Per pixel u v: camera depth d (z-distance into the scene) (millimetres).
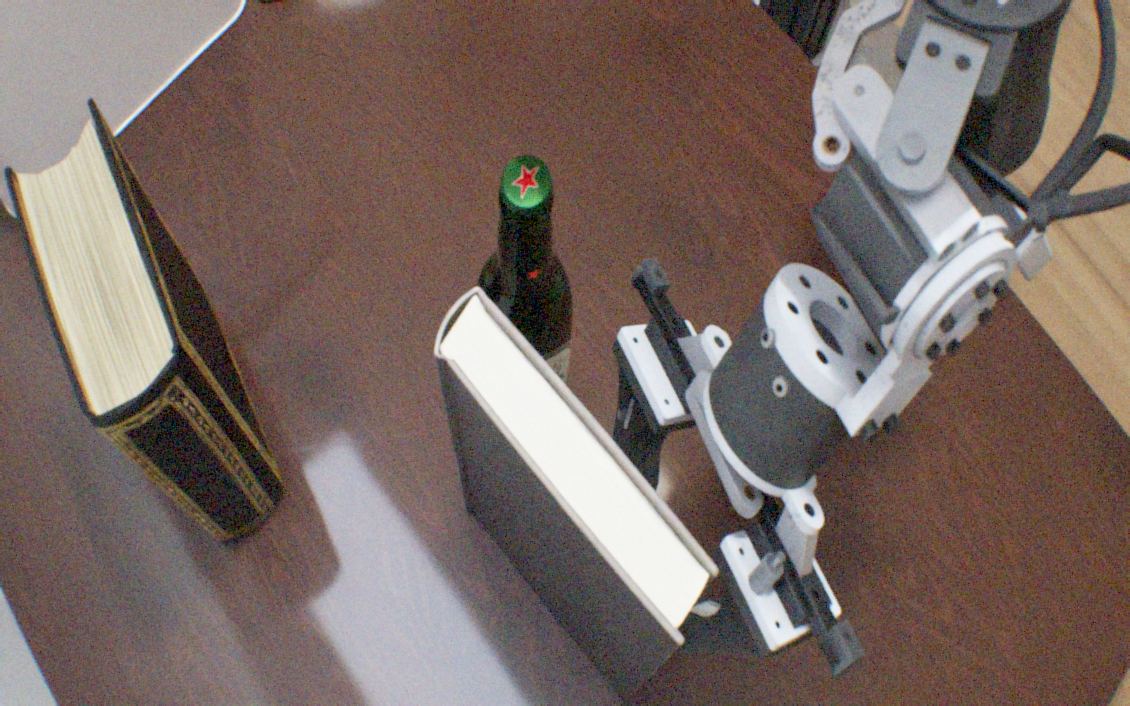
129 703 544
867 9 326
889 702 556
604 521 372
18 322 621
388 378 615
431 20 705
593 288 638
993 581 581
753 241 653
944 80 290
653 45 703
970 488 600
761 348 350
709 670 562
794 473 362
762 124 683
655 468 453
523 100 684
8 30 526
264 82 685
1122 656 565
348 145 669
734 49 704
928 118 288
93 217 431
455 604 571
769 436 354
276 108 678
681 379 409
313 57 693
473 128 676
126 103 659
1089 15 1713
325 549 579
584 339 627
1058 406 620
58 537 575
